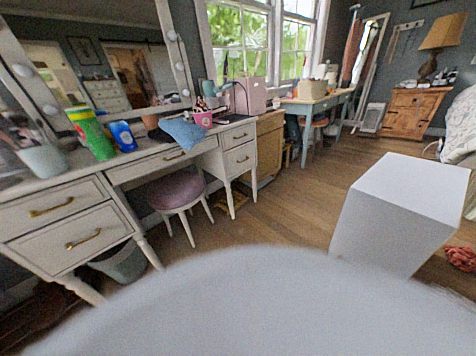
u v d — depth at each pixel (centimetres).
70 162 59.4
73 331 11.5
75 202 55.6
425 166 75.4
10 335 76.7
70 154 67.6
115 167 60.5
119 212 66.8
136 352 11.3
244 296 13.4
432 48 205.0
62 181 50.4
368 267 13.5
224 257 15.4
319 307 12.4
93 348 11.0
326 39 213.3
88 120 51.4
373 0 225.5
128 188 105.0
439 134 232.5
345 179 162.0
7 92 65.1
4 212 45.6
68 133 80.6
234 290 13.6
